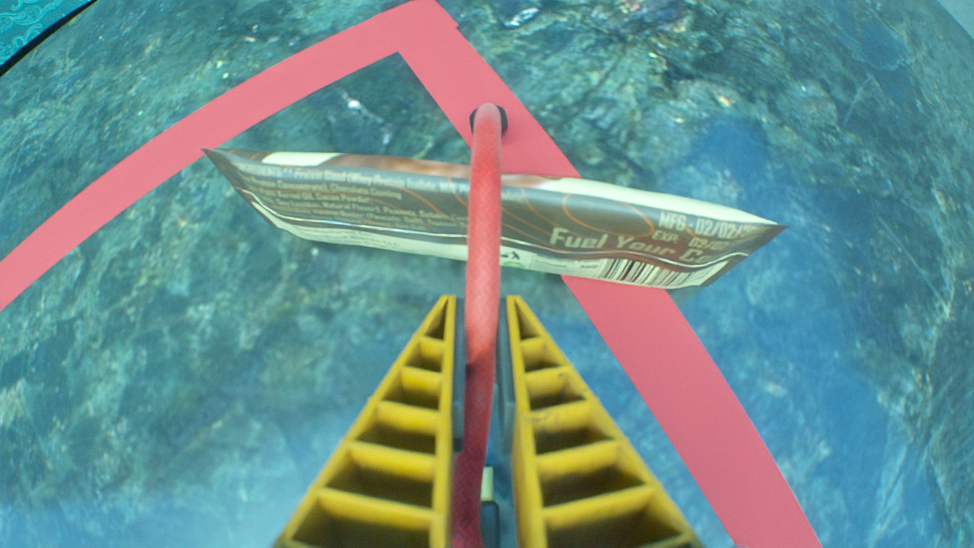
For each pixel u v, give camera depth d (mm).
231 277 181
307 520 55
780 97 218
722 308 177
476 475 96
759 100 216
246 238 187
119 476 149
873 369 166
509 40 226
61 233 189
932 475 145
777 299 178
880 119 218
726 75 222
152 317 174
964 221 194
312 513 56
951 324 172
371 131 206
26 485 142
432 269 183
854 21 253
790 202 195
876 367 166
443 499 58
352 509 58
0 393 157
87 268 182
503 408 82
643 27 232
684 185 197
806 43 237
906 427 155
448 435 69
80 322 172
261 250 185
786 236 189
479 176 100
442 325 104
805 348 171
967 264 184
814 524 144
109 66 232
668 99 214
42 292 177
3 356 164
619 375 168
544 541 52
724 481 153
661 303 178
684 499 151
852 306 177
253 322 175
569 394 83
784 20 244
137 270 182
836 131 212
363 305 178
